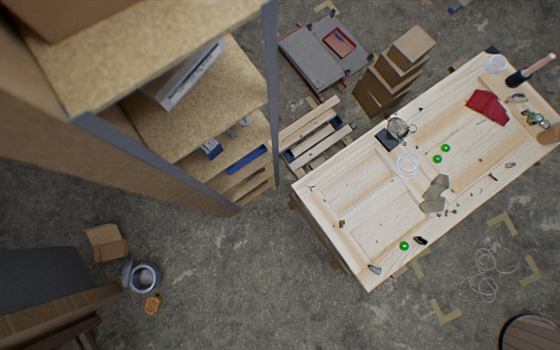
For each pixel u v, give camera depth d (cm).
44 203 230.9
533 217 228.3
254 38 260.1
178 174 86.4
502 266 221.0
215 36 47.0
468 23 263.0
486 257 222.3
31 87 39.5
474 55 256.5
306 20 263.8
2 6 48.3
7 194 232.4
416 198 151.7
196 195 117.4
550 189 232.7
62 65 45.8
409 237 147.7
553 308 215.0
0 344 128.9
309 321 213.4
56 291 181.7
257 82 82.3
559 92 249.4
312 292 217.4
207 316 214.2
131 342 210.7
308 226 227.1
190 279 219.3
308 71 242.2
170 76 76.1
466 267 220.8
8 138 39.1
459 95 164.9
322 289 217.8
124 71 45.6
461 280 219.0
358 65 253.4
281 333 211.8
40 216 228.8
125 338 211.3
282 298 216.6
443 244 224.3
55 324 165.9
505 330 206.9
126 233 226.2
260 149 147.7
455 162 157.1
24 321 135.5
